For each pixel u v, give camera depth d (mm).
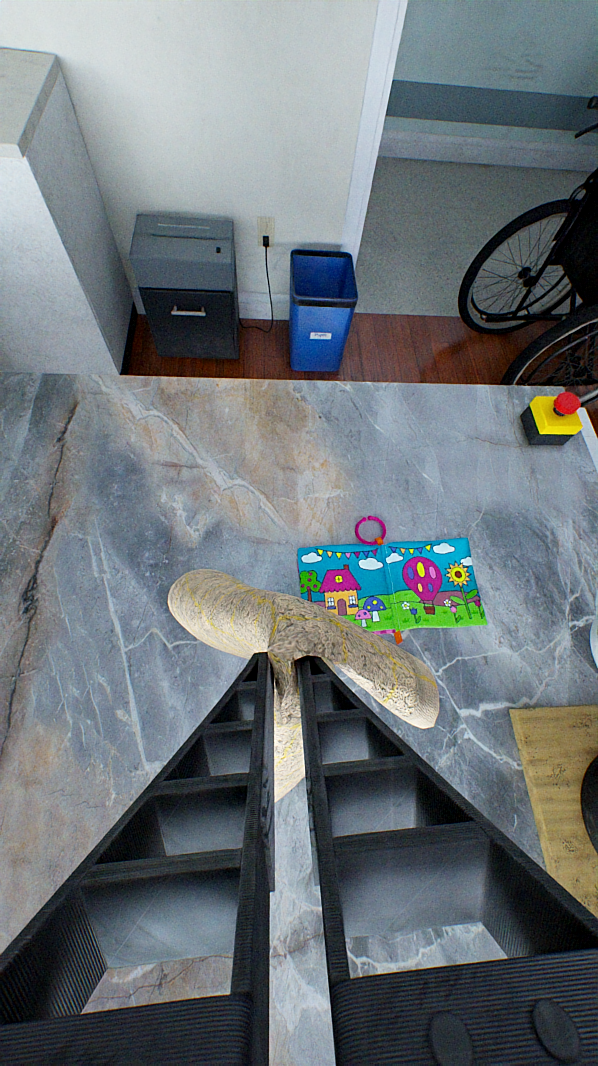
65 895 61
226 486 674
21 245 1272
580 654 606
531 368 2096
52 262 1322
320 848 65
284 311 2054
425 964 449
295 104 1384
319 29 1240
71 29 1220
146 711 528
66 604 575
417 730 545
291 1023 422
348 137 1468
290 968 439
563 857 485
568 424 718
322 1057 414
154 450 691
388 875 66
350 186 1591
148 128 1422
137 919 66
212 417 729
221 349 1890
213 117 1404
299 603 132
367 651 128
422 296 2260
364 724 94
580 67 2511
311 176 1566
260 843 69
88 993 66
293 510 665
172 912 66
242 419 733
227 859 64
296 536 647
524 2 2274
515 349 2145
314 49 1275
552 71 2520
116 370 1727
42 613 568
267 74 1319
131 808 74
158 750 511
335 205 1657
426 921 71
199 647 566
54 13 1192
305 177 1568
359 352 2045
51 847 464
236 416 734
